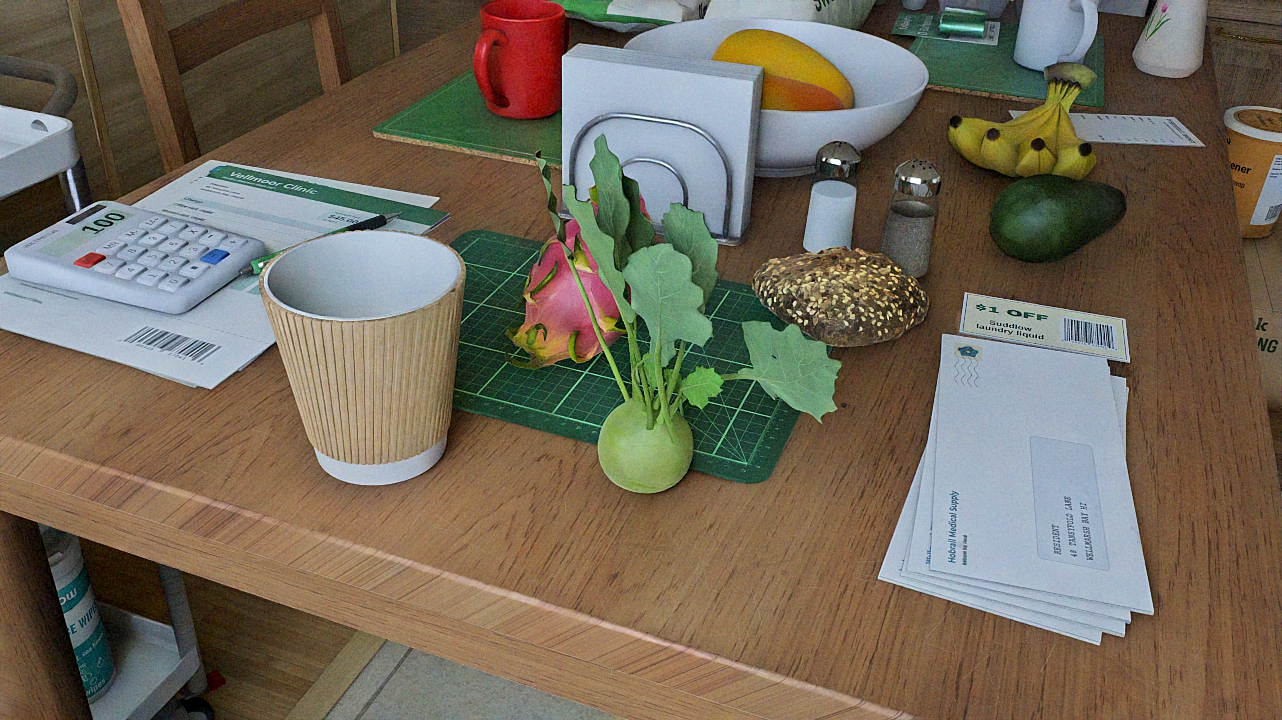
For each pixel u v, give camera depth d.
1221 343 0.774
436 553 0.568
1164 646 0.531
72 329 0.731
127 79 1.652
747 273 0.837
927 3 1.521
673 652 0.523
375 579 0.577
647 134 0.859
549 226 0.894
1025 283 0.839
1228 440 0.676
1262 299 1.213
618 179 0.528
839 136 0.912
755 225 0.909
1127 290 0.836
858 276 0.749
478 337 0.742
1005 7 1.458
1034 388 0.707
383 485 0.612
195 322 0.744
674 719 0.606
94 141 1.620
